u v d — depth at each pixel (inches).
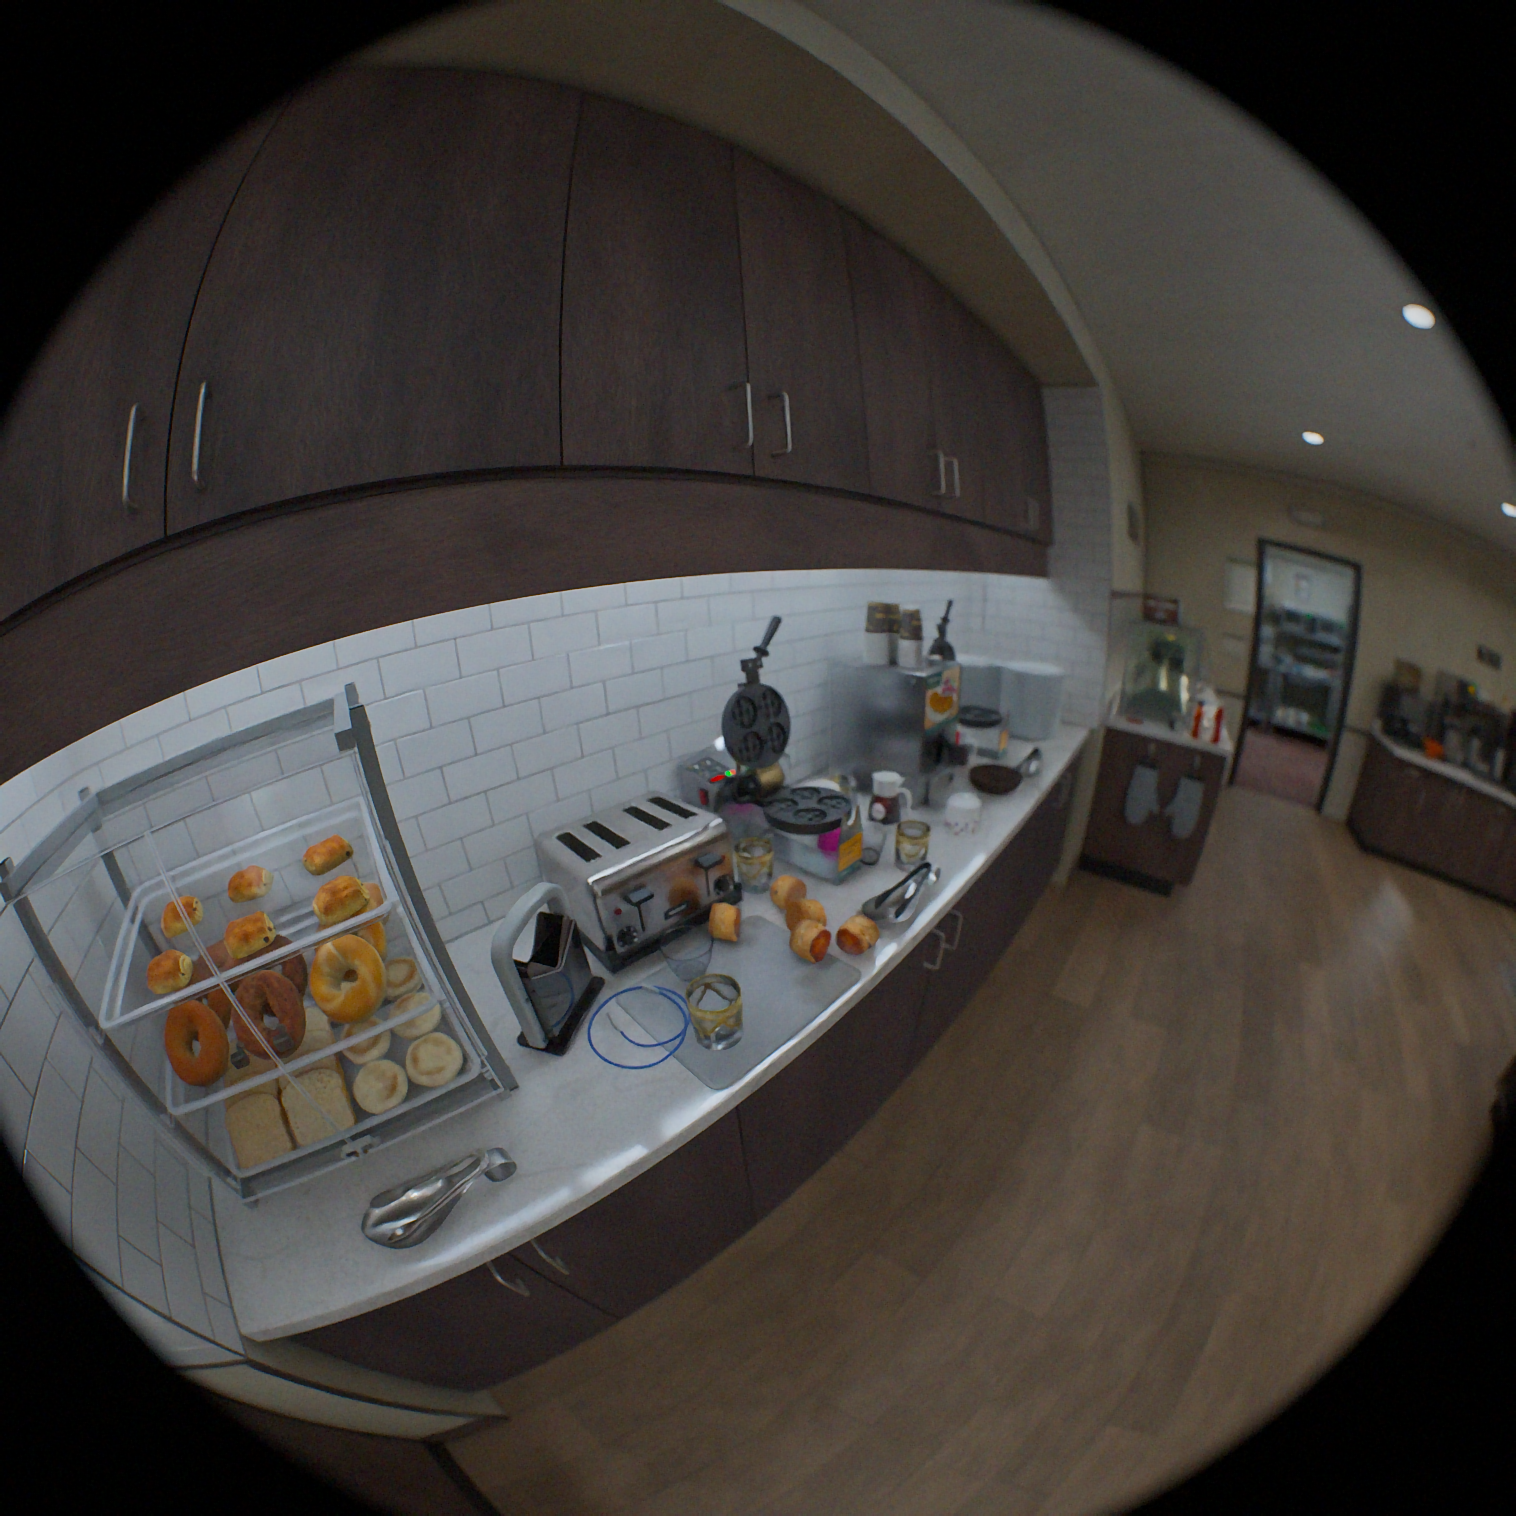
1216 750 68.78
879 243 28.67
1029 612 81.98
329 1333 8.15
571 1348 22.89
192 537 9.68
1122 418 77.50
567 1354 23.91
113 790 12.51
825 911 40.43
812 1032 29.27
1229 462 90.46
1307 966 52.53
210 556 10.66
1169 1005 58.14
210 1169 9.21
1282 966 55.46
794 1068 31.66
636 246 17.03
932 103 13.02
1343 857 75.88
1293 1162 24.64
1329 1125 25.23
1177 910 78.16
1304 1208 17.81
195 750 16.78
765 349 25.15
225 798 11.50
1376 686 72.87
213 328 5.79
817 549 34.38
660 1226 26.07
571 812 43.58
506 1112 22.87
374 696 29.48
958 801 49.77
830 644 63.01
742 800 47.36
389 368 12.62
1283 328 23.07
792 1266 35.37
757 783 46.80
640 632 44.13
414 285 11.32
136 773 13.77
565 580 22.70
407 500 16.25
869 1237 37.75
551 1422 15.64
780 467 28.80
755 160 17.97
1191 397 61.82
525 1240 16.37
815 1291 32.32
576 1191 18.75
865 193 22.32
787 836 51.42
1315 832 90.07
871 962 34.46
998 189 22.85
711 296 21.30
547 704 39.66
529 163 10.56
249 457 9.99
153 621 9.36
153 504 7.42
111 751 14.51
